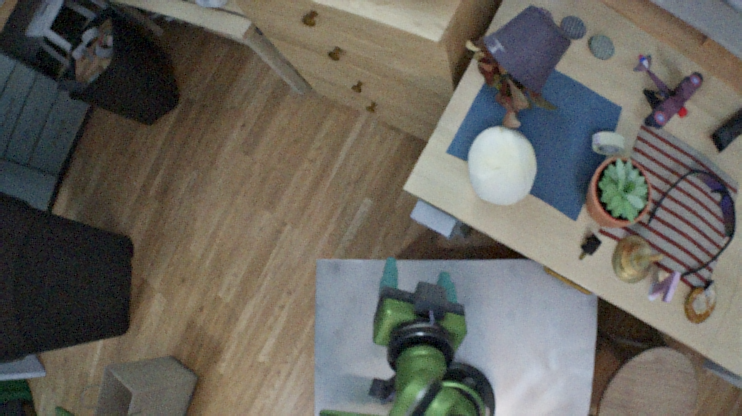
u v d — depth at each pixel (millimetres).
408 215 1448
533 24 524
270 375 1475
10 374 1533
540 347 734
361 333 824
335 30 861
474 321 775
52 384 1794
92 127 1959
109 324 1525
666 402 753
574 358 713
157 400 1303
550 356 726
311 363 1445
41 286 1135
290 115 1626
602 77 643
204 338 1567
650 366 783
